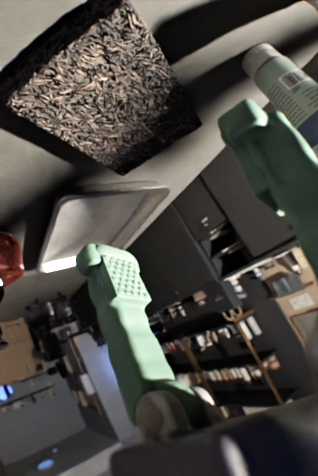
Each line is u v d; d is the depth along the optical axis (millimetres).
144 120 219
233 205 1690
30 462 4337
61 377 5859
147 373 102
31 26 136
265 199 90
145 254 2572
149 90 191
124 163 265
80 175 294
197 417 90
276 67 200
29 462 4351
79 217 375
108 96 182
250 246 1655
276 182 83
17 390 5349
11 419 5021
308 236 73
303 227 75
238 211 1671
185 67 210
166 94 201
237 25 186
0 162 228
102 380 4439
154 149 263
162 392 92
